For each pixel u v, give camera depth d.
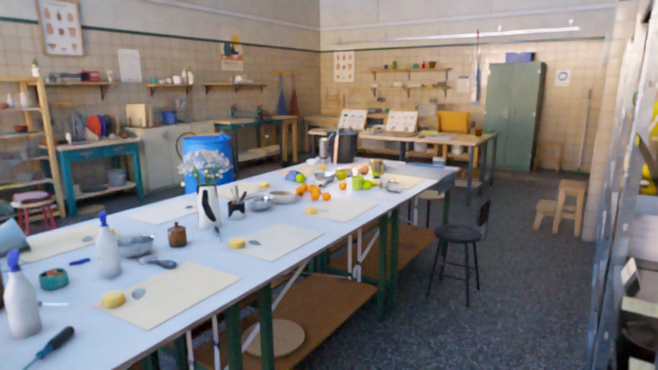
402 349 2.422
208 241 1.935
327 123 8.923
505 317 2.748
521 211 5.004
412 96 8.488
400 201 2.576
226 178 4.564
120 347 1.159
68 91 5.136
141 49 5.860
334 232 2.046
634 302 1.043
